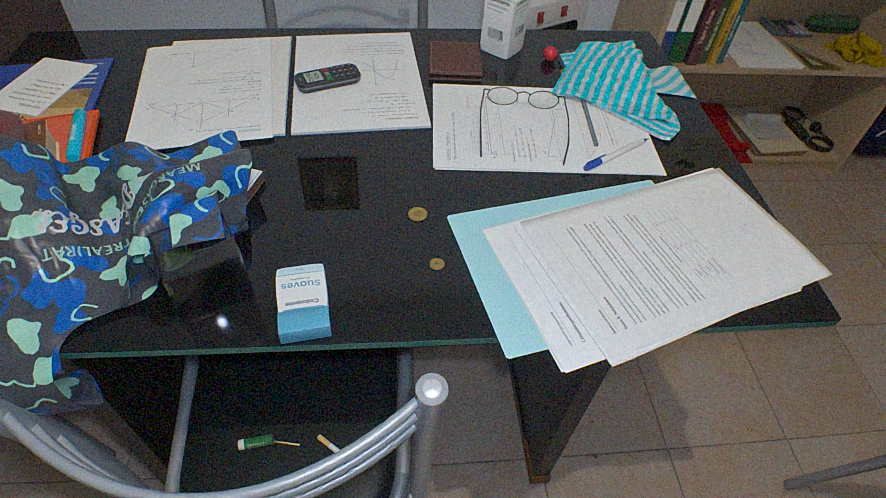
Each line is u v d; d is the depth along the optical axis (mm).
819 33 1869
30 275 604
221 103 861
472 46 998
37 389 565
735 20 1574
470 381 1386
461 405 1342
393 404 858
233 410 827
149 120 825
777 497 1221
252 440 783
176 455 796
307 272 625
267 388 854
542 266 671
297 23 1807
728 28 1581
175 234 574
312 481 480
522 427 1276
